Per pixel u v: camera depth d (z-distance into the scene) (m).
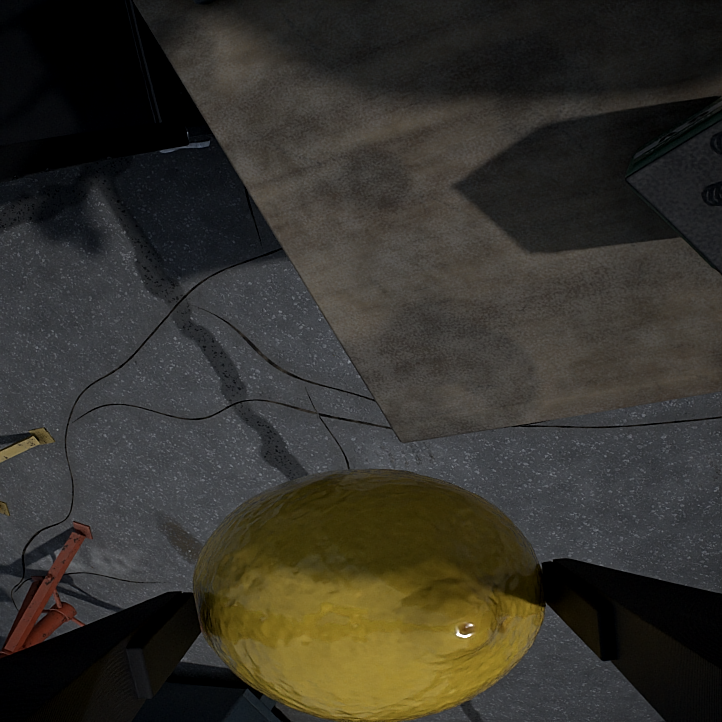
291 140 0.394
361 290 0.431
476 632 0.090
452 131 0.363
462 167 0.372
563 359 0.412
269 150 0.401
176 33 0.379
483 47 0.334
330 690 0.097
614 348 0.398
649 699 0.077
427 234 0.399
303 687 0.099
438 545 0.103
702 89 0.310
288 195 0.413
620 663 0.088
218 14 0.365
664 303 0.374
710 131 0.237
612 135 0.337
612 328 0.392
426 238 0.400
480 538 0.107
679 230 0.261
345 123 0.379
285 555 0.104
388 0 0.334
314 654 0.096
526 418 0.441
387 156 0.382
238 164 0.412
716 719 0.059
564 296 0.392
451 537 0.104
